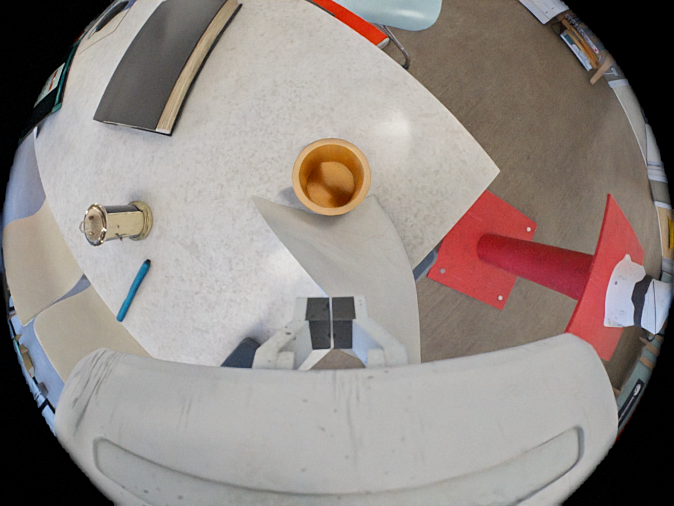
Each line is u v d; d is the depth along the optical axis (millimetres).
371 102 326
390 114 329
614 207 379
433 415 60
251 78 315
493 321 1185
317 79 319
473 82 1015
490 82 1014
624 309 345
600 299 409
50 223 601
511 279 1144
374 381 72
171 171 330
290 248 176
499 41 972
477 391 64
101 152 317
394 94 325
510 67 998
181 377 70
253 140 329
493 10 931
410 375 73
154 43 254
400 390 68
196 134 324
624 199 1119
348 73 319
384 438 56
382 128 332
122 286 351
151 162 326
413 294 281
